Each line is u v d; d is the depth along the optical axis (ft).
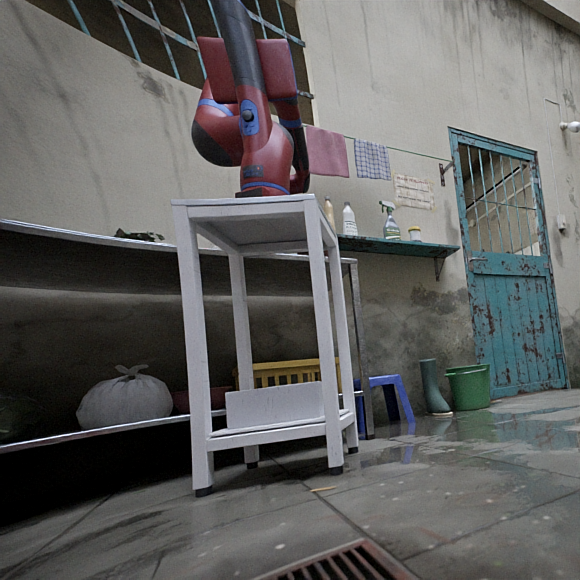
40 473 5.238
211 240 3.944
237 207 3.483
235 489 3.336
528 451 3.334
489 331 9.193
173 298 5.964
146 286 5.399
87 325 5.512
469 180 17.724
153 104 6.279
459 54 9.703
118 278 5.027
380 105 8.326
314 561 1.710
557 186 11.053
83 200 5.721
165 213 6.080
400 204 8.254
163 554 2.173
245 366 4.258
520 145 10.463
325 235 4.125
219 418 6.055
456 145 9.337
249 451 4.183
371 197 7.923
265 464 4.363
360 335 5.280
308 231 3.516
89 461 5.376
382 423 7.058
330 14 8.009
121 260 4.464
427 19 9.295
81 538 2.896
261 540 2.072
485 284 9.301
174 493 3.584
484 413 6.589
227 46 4.033
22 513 4.354
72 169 5.749
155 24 6.660
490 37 10.338
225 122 4.170
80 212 5.685
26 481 5.207
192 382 3.310
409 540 1.809
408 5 9.050
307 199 3.542
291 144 4.210
